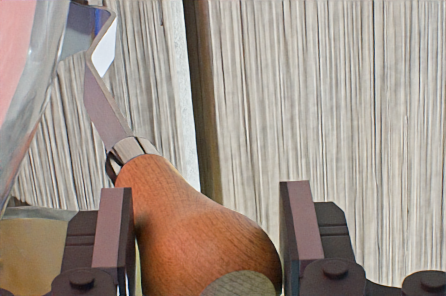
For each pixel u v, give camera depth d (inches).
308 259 9.85
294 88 16.83
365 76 17.13
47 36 15.14
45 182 16.19
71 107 15.80
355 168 17.83
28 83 15.35
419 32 17.09
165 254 10.41
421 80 17.48
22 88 15.35
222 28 16.02
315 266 9.67
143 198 11.43
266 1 16.05
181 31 42.91
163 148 16.55
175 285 10.29
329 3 16.38
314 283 9.45
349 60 16.92
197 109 17.13
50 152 16.01
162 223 10.79
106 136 13.17
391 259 18.89
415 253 19.00
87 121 15.97
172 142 16.56
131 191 11.08
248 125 16.86
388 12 16.76
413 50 17.20
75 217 10.88
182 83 43.90
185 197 11.12
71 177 16.29
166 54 15.90
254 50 16.34
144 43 15.72
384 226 18.53
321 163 17.58
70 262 10.21
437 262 19.25
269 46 16.39
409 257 19.00
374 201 18.24
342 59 16.87
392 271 19.01
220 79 16.37
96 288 9.47
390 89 17.38
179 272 10.28
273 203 17.63
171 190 11.32
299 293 9.33
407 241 18.83
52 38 15.17
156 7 15.54
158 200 11.22
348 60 16.91
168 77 16.07
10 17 4.99
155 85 16.06
